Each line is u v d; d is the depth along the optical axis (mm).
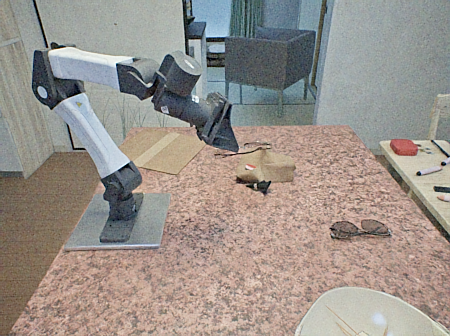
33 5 2520
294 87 4500
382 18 2436
